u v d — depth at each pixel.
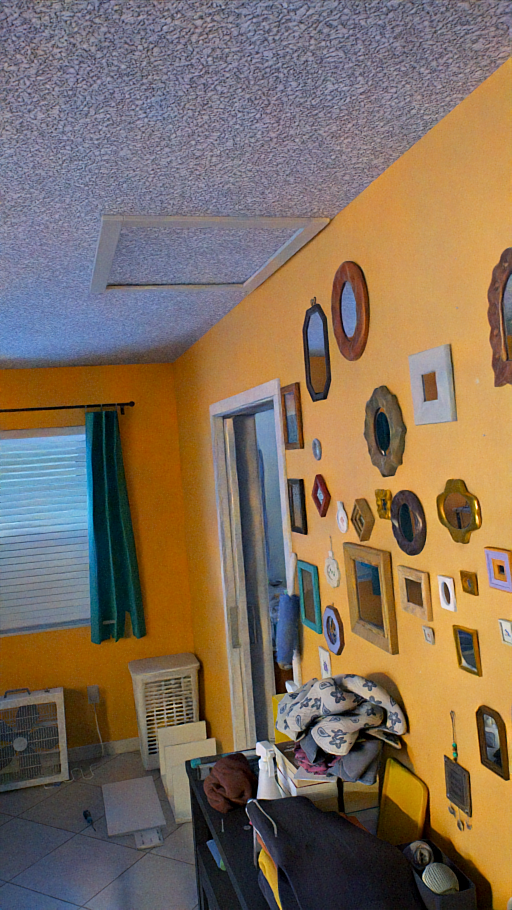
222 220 1.933
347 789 1.857
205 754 4.082
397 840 1.791
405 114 1.410
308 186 1.761
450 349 1.474
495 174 1.288
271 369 2.687
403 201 1.621
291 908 1.427
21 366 4.506
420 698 1.712
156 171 1.601
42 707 4.603
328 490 2.203
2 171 1.541
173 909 3.043
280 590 5.282
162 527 4.816
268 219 1.965
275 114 1.371
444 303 1.484
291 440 2.492
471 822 1.526
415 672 1.727
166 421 4.835
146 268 2.424
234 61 1.175
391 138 1.517
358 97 1.327
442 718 1.615
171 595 4.823
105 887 3.236
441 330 1.502
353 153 1.581
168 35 1.089
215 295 2.894
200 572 4.418
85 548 4.719
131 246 2.162
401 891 1.470
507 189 1.258
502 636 1.352
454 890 1.439
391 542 1.804
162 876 3.289
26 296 2.679
